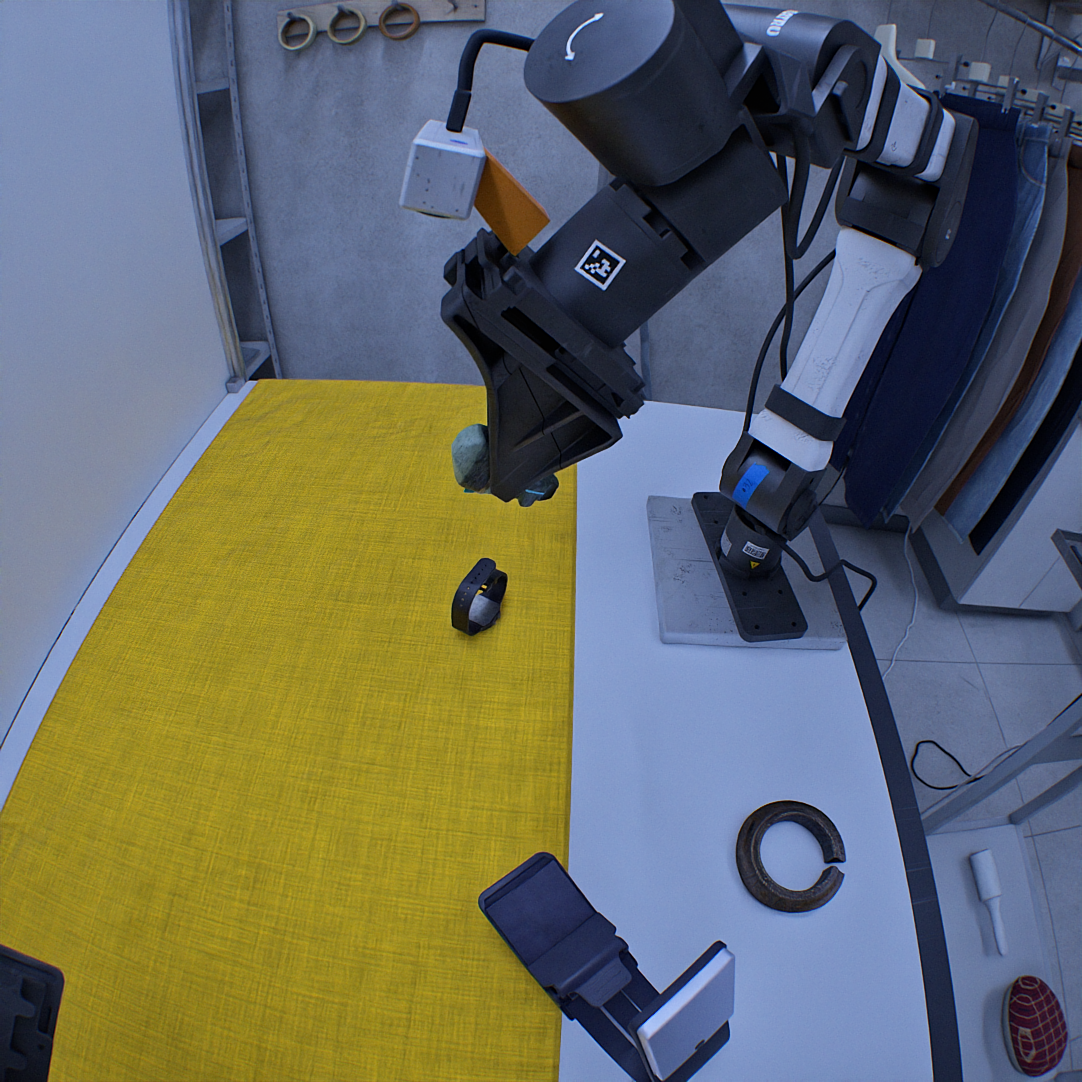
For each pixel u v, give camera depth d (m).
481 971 0.324
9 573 0.408
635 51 0.133
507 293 0.205
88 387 0.499
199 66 1.055
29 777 0.370
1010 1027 0.602
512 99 1.146
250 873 0.355
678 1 0.131
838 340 0.402
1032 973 0.695
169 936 0.309
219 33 0.997
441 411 0.780
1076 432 1.098
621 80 0.136
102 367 0.516
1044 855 1.063
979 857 0.865
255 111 1.161
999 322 0.866
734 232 0.211
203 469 0.674
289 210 1.366
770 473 0.465
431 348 1.657
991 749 1.313
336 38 0.998
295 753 0.429
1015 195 0.693
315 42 1.040
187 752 0.416
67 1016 0.243
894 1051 0.266
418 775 0.427
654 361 1.622
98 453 0.531
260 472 0.674
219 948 0.311
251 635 0.506
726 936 0.344
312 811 0.397
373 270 1.491
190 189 0.599
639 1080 0.265
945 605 1.683
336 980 0.309
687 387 1.669
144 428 0.612
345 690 0.475
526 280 0.209
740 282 1.420
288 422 0.751
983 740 1.336
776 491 0.459
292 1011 0.289
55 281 0.416
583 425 0.280
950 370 0.954
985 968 0.728
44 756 0.387
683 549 0.593
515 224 0.214
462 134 0.198
